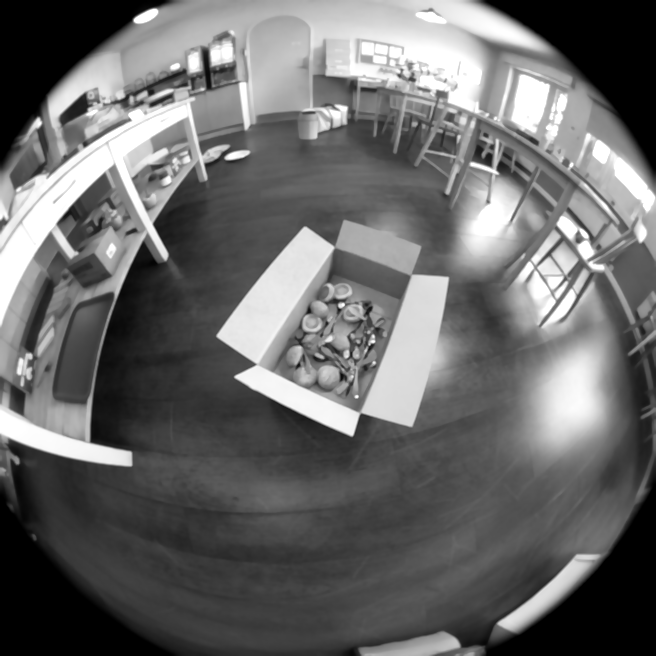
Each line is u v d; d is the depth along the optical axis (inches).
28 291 29.35
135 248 29.92
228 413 27.26
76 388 17.43
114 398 26.41
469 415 27.23
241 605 12.60
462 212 52.52
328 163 63.53
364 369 30.13
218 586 14.09
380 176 59.56
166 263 40.55
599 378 27.88
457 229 47.77
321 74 81.86
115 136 15.45
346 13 35.49
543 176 76.55
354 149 72.88
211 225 46.25
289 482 23.41
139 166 80.23
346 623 11.53
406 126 93.53
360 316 32.30
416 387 21.18
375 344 32.37
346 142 78.06
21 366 13.46
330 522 20.92
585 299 40.60
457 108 37.57
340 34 52.89
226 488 22.39
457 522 19.66
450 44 45.88
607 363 29.63
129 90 47.22
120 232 33.20
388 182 57.62
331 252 32.79
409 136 91.38
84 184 14.31
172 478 22.01
